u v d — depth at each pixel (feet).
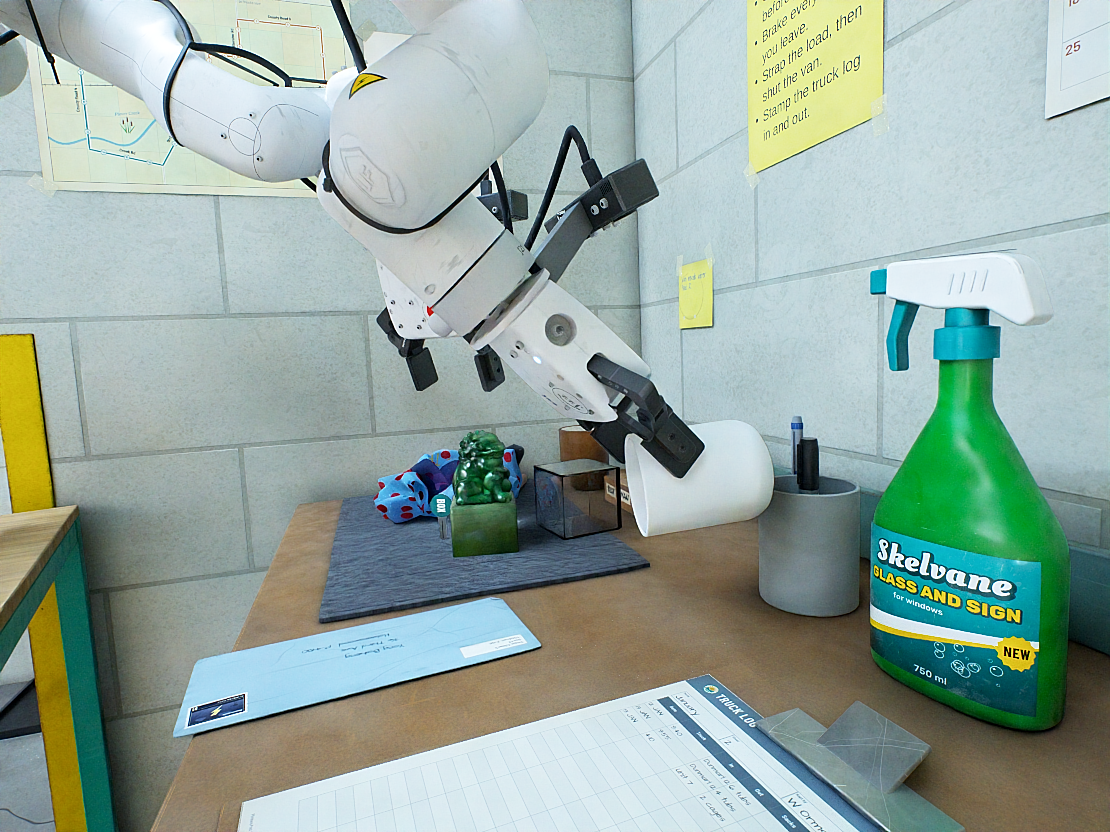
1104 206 1.395
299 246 3.144
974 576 1.122
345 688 1.340
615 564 2.018
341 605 1.780
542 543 2.271
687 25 3.009
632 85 3.606
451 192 1.034
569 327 1.320
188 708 1.291
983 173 1.656
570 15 3.462
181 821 0.984
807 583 1.599
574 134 1.366
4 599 1.736
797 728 1.103
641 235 3.657
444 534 2.362
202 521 3.117
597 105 3.553
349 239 3.213
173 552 3.089
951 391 1.176
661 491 1.419
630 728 1.144
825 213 2.220
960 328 1.146
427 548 2.272
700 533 2.360
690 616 1.644
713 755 1.059
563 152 1.408
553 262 1.391
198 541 3.119
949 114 1.737
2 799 5.391
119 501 2.999
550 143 3.489
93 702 2.923
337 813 0.962
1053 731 1.110
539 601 1.787
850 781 0.966
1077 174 1.442
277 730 1.216
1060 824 0.901
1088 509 1.471
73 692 2.880
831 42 2.127
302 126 1.655
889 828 0.870
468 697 1.303
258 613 1.790
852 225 2.104
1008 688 1.101
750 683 1.289
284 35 3.039
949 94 1.733
